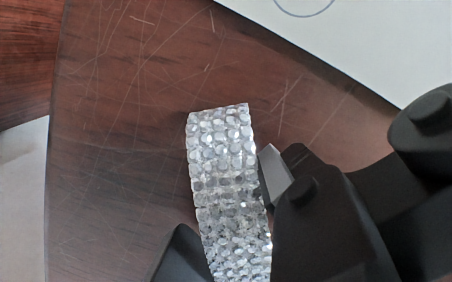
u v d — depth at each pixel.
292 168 0.059
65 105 0.083
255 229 0.065
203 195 0.065
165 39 0.075
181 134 0.084
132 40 0.076
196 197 0.065
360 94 0.076
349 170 0.084
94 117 0.084
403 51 0.069
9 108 0.473
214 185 0.065
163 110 0.082
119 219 0.096
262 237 0.065
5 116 0.468
